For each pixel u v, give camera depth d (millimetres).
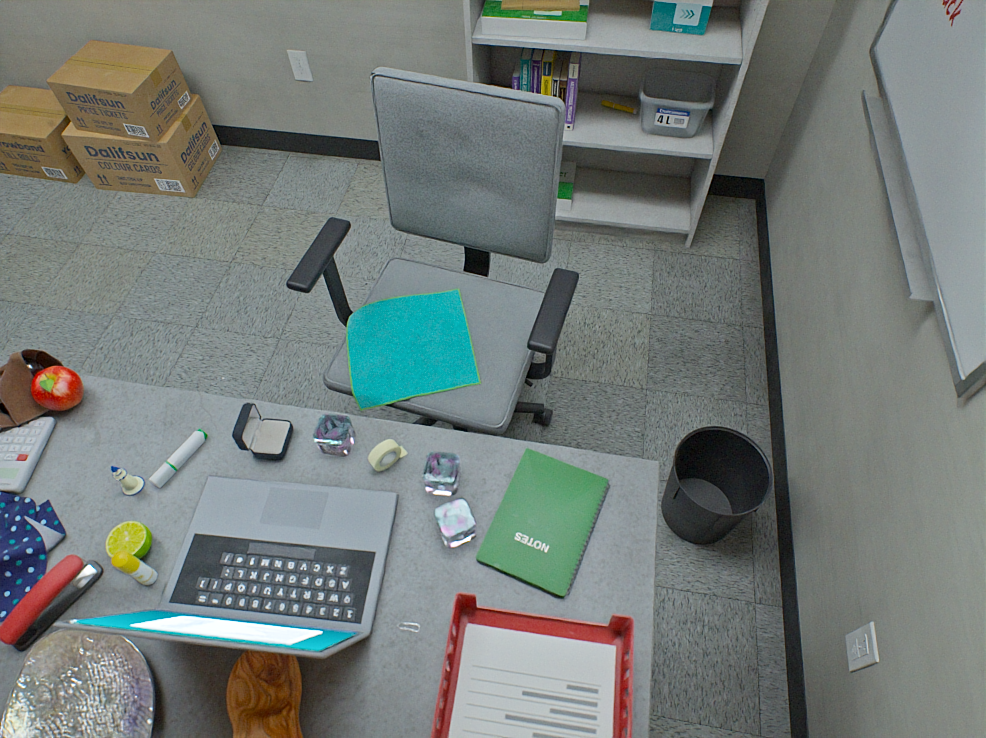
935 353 1145
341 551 1033
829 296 1665
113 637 968
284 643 787
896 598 1163
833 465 1503
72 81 2286
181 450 1136
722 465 1795
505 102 1335
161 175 2542
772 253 2223
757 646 1635
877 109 1452
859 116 1630
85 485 1123
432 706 922
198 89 2591
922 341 1193
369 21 2233
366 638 974
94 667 958
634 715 910
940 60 1244
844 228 1628
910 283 1149
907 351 1242
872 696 1198
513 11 1876
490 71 2277
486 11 1880
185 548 1041
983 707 905
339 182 2651
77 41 2508
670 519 1771
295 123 2643
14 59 2631
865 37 1661
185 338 2218
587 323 2220
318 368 2137
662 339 2176
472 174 1489
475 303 1674
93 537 1071
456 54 2276
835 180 1733
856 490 1372
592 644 943
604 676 919
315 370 2133
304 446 1157
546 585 1001
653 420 2004
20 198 2635
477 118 1376
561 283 1439
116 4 2350
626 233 2428
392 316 1653
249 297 2315
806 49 2053
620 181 2489
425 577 1024
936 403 1121
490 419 1494
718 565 1751
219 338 2215
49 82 2292
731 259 2372
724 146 2383
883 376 1323
